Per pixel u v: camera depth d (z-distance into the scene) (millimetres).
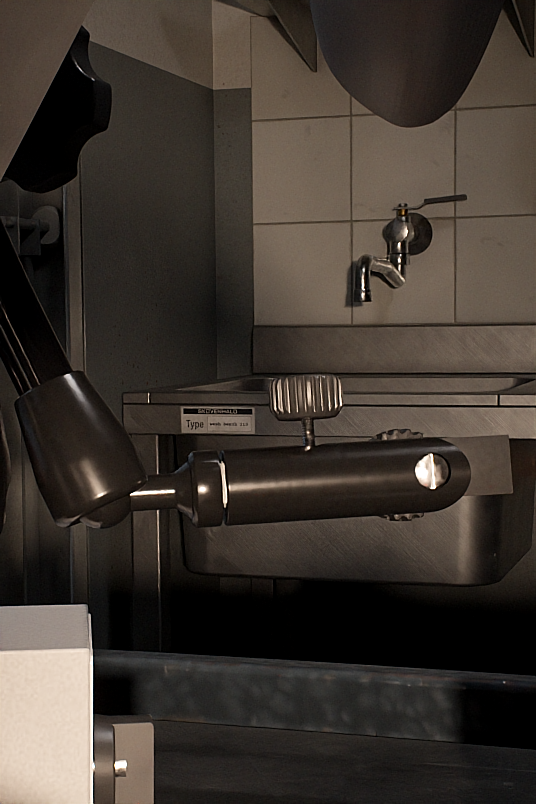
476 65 202
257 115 2328
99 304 1950
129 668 487
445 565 1803
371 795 407
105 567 1973
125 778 348
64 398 305
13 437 1611
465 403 1739
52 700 323
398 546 1818
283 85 2313
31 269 1651
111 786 341
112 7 1988
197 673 480
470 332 2240
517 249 2223
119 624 2017
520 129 2213
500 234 2229
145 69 2094
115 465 303
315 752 446
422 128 2255
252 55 2325
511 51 2211
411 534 1812
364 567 1833
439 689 457
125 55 2029
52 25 86
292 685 471
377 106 206
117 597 2010
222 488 307
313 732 467
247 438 1860
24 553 1642
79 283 1634
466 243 2244
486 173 2231
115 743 347
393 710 462
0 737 323
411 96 200
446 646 2292
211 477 307
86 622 351
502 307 2234
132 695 487
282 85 2314
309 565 1853
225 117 2350
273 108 2320
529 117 2208
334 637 2343
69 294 1611
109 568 1985
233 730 470
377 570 1829
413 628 2306
